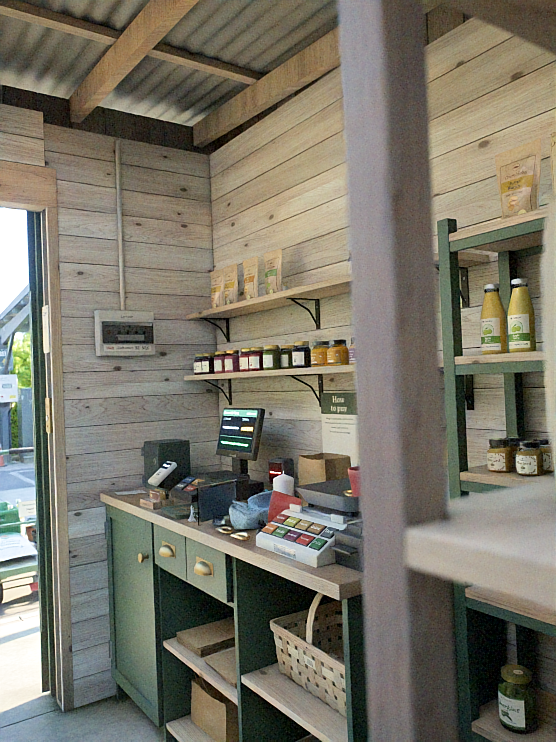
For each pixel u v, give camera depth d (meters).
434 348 0.335
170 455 2.677
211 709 2.146
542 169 1.605
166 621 2.275
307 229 2.436
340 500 1.614
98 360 2.727
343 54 0.347
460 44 1.810
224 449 2.598
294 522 1.678
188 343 2.980
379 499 0.331
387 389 0.325
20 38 2.359
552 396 0.344
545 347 0.349
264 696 1.702
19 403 11.716
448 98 1.851
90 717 2.533
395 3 0.328
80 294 2.694
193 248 3.016
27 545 4.107
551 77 1.579
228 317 2.921
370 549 0.338
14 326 10.604
